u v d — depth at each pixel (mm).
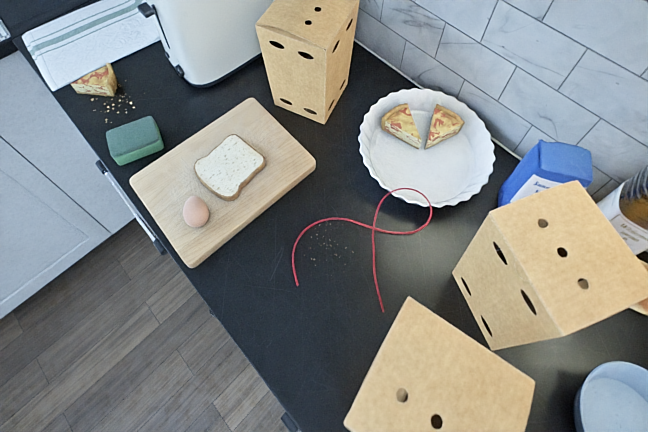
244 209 638
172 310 1488
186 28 676
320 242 632
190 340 1434
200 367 1389
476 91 702
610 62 508
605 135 570
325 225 647
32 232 1255
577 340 560
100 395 1342
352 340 557
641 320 574
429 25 695
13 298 1353
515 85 635
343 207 664
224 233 616
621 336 563
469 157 710
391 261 617
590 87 546
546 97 606
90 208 1368
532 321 427
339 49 651
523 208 445
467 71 691
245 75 819
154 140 693
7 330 1446
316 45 590
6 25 893
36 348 1416
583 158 538
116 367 1386
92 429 1292
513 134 696
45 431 1288
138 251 1606
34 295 1512
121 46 852
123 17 902
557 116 610
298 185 685
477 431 334
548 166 532
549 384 531
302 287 594
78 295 1513
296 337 558
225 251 623
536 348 554
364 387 352
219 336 1442
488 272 492
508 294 460
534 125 652
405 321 381
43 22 899
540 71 588
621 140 557
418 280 602
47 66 816
